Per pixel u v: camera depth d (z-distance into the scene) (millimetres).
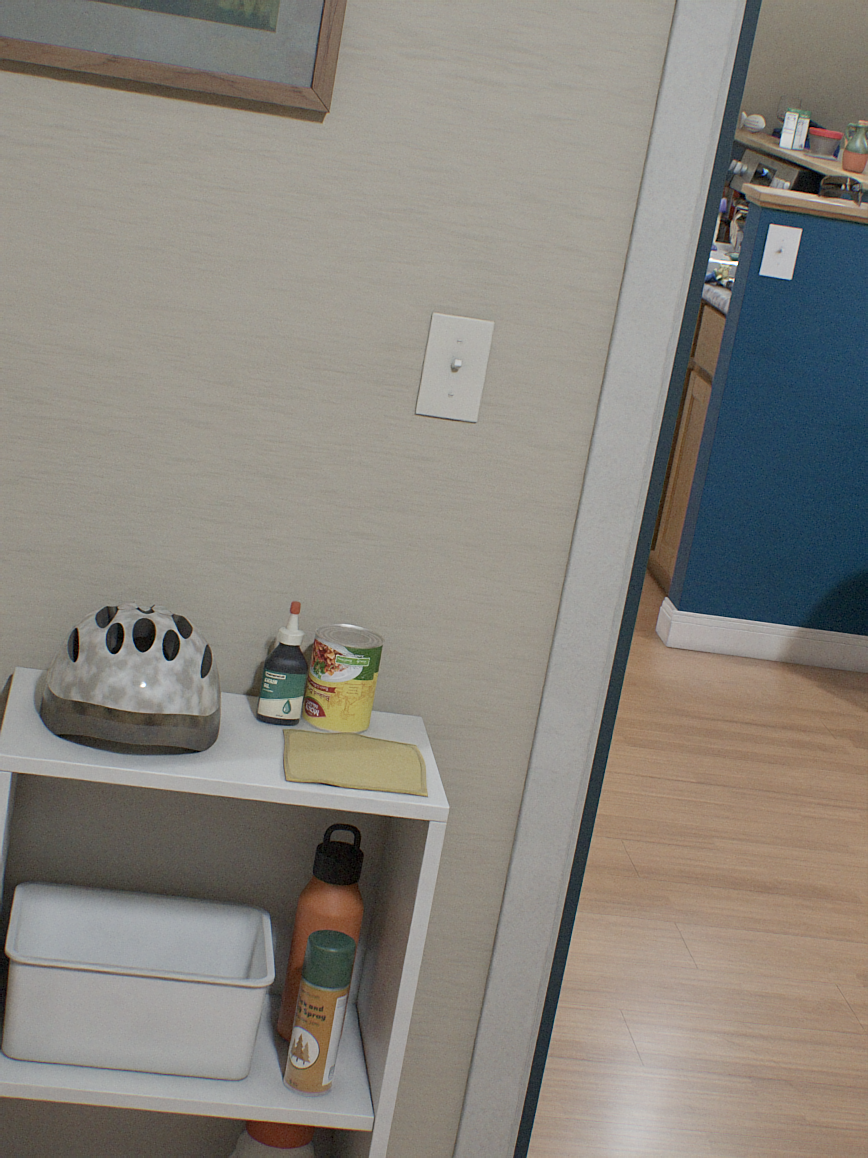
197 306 2354
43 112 2279
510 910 2583
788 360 5677
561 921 2731
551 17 2308
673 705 5369
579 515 2454
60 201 2307
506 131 2337
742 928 4116
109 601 2437
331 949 2312
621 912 4091
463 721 2525
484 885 2587
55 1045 2321
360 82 2306
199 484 2410
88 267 2329
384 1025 2360
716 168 2481
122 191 2311
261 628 2466
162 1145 2613
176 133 2300
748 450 5735
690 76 2326
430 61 2307
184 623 2316
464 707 2520
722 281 6180
